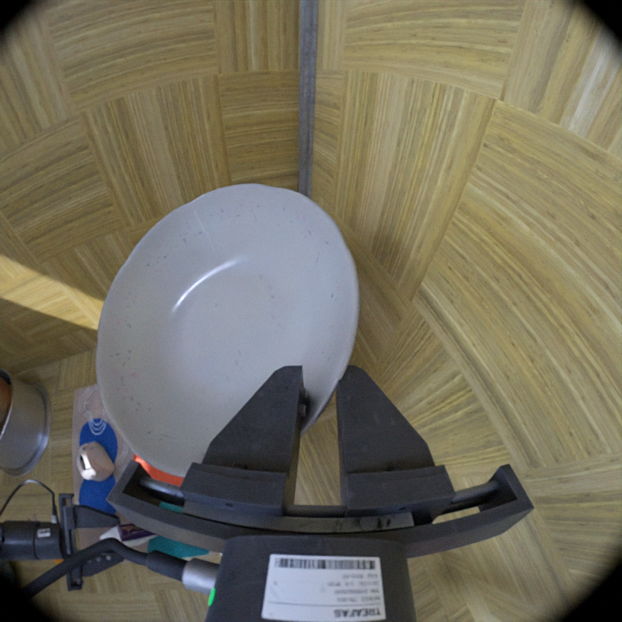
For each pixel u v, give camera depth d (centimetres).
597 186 6.4
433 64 12.2
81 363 49.9
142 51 17.6
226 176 37.9
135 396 17.2
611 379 7.3
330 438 44.1
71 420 39.9
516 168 10.8
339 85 24.1
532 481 12.6
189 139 30.4
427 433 28.7
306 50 24.1
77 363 49.7
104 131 23.1
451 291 20.3
